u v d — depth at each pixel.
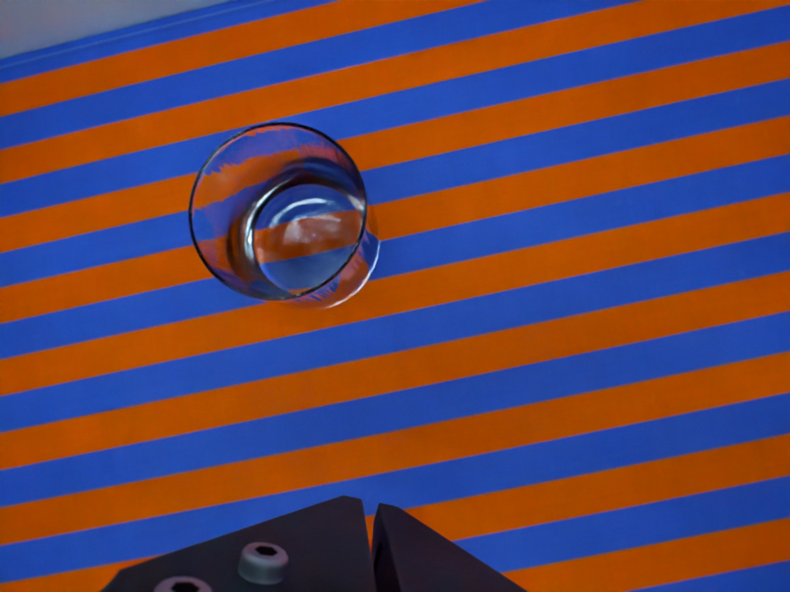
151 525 0.341
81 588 0.341
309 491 0.336
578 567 0.322
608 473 0.326
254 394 0.344
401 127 0.352
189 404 0.346
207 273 0.352
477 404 0.334
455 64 0.353
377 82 0.356
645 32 0.347
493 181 0.345
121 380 0.350
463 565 0.090
